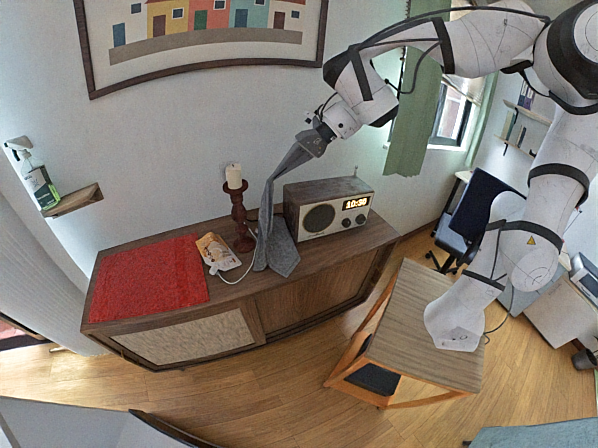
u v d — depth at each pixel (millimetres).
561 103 101
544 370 584
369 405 751
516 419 416
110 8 156
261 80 553
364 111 350
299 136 444
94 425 206
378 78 311
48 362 393
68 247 432
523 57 115
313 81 631
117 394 508
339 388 753
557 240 139
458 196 2061
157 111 443
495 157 1469
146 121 440
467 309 334
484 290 293
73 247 450
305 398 792
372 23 530
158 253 583
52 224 350
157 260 560
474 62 169
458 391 298
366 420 678
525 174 1182
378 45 233
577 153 99
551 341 705
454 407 637
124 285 452
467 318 342
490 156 1524
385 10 494
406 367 358
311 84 636
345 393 744
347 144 882
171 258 578
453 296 378
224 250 620
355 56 272
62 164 306
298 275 597
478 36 134
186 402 644
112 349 384
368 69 301
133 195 543
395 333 434
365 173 1051
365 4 459
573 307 577
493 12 98
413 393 776
